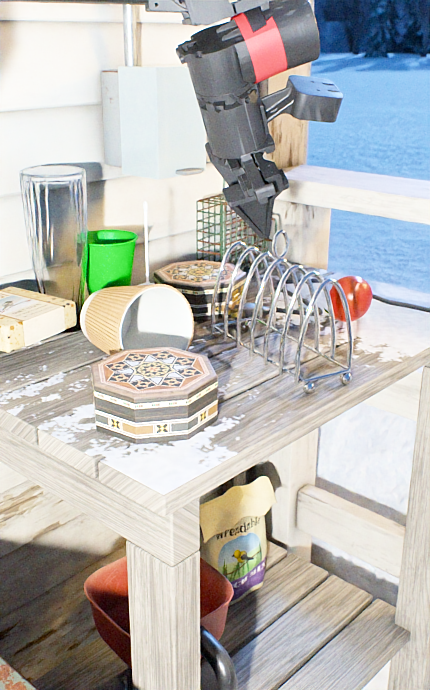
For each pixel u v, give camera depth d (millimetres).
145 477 683
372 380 879
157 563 724
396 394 1315
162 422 734
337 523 1489
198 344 977
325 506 1498
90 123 1086
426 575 1246
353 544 1475
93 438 750
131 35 1054
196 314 1051
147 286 863
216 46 679
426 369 1142
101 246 1018
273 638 1286
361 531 1453
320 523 1519
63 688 1187
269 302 1131
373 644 1274
